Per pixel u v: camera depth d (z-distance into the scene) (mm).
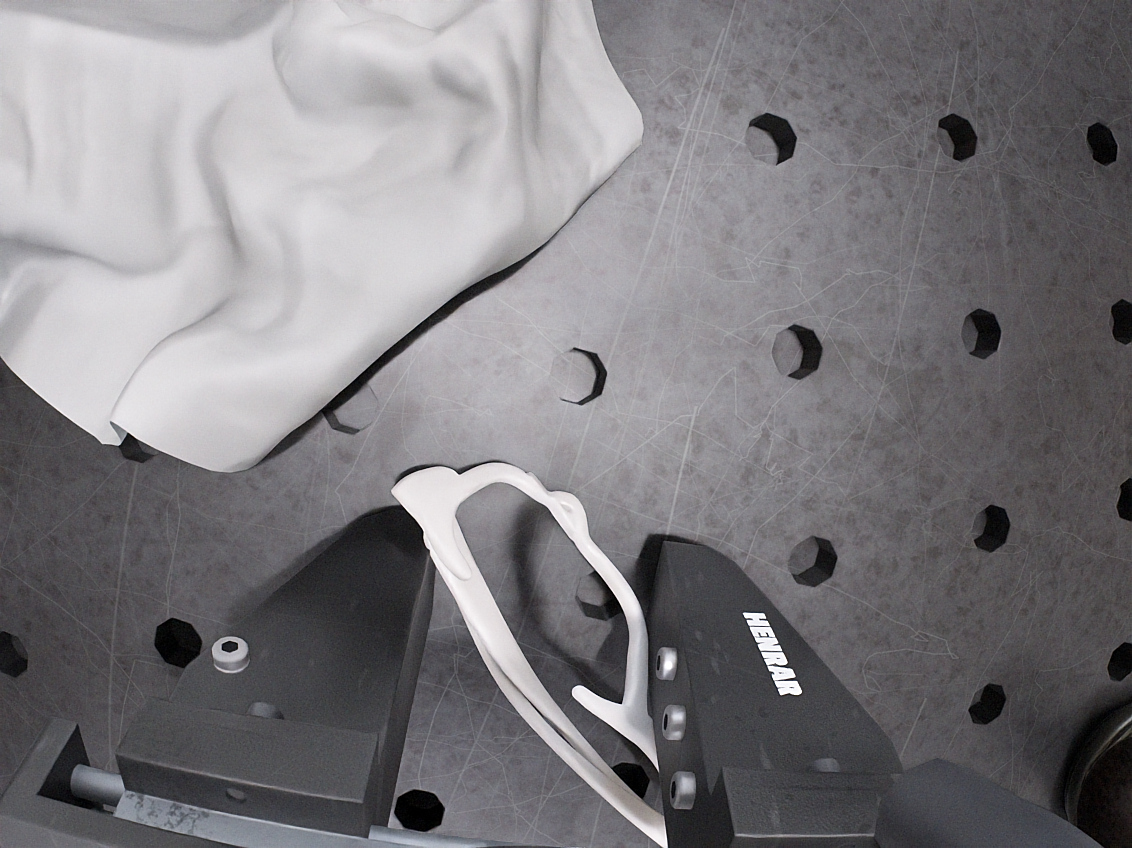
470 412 187
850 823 105
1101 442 204
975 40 188
